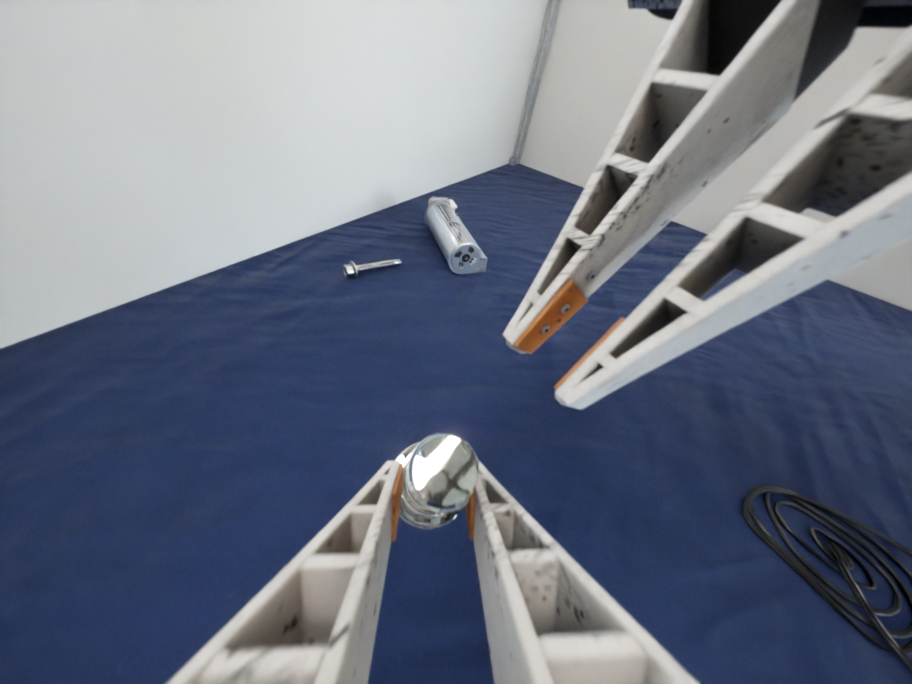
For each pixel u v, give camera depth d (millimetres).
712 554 278
